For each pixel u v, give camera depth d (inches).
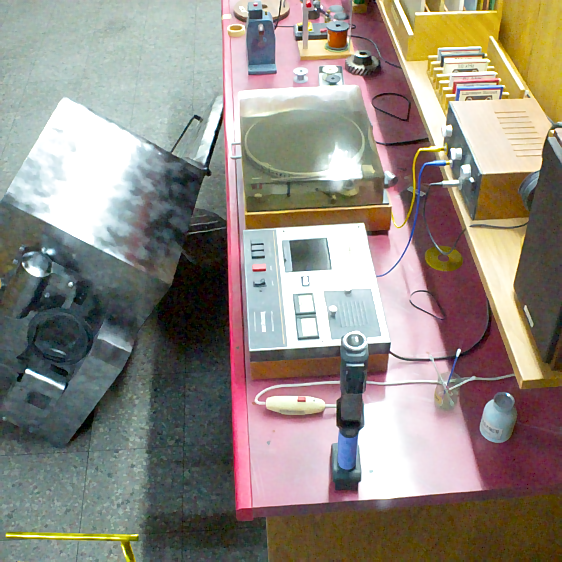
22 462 96.63
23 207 79.18
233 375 62.79
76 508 91.82
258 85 95.56
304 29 98.86
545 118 60.01
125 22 185.56
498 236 56.41
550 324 45.58
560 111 64.72
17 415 94.84
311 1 95.42
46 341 92.44
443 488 54.73
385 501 54.61
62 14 190.41
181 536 88.97
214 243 120.86
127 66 169.41
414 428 58.52
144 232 86.34
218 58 170.69
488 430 56.80
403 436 58.03
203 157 102.00
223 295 117.21
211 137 105.25
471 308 67.35
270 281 65.08
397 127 88.04
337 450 55.93
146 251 84.77
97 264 82.99
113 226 84.37
